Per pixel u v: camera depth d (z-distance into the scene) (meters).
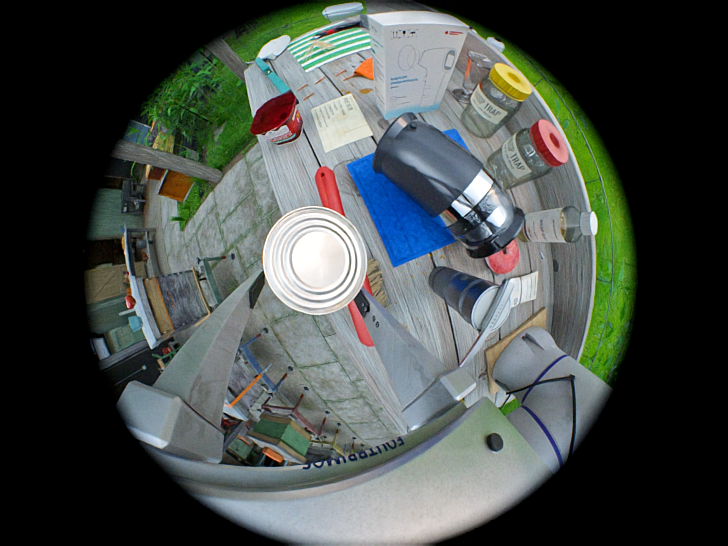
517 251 0.200
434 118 0.192
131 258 1.003
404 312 0.275
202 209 1.231
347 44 0.144
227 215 1.183
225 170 1.092
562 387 0.084
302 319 1.245
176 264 1.536
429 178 0.140
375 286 0.241
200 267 0.871
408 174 0.152
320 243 0.101
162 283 0.542
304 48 0.153
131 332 2.022
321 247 0.101
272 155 0.251
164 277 0.565
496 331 0.253
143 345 0.812
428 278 0.257
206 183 1.146
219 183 1.134
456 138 0.192
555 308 0.206
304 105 0.216
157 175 0.719
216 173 1.021
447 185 0.134
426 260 0.252
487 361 0.259
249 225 1.160
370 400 1.344
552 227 0.122
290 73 0.190
